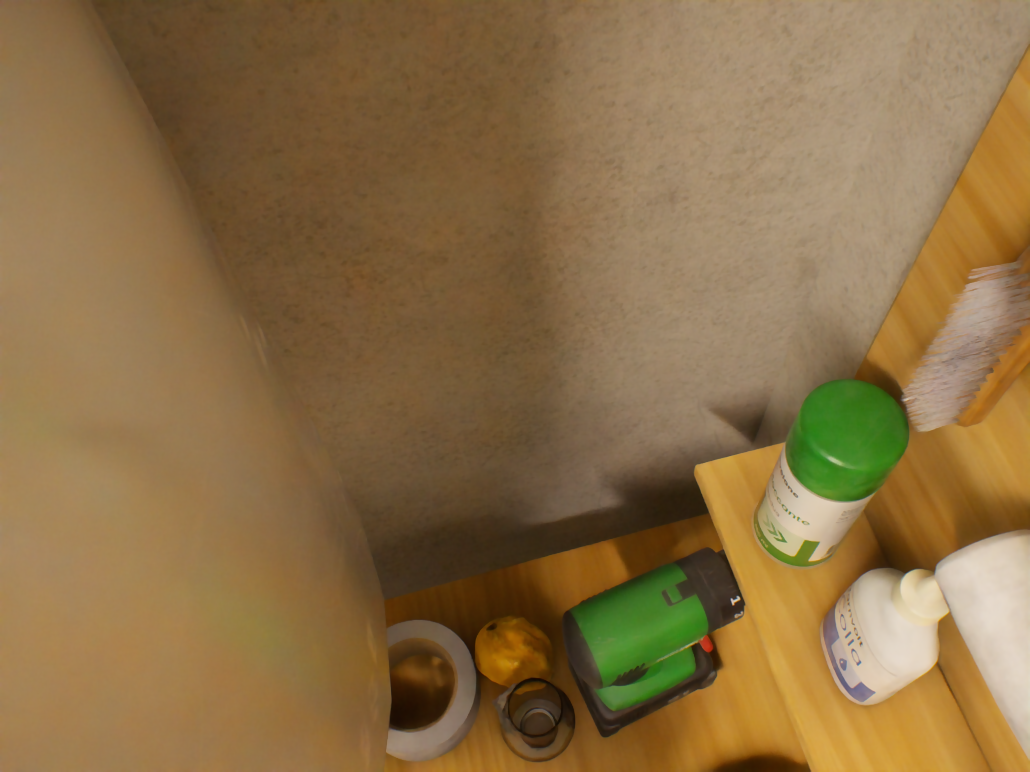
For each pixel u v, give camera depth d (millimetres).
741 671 896
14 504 132
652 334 762
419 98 494
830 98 577
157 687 179
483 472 901
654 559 955
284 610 253
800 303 781
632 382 823
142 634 171
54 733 149
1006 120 454
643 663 708
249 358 250
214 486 203
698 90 542
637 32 495
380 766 382
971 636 467
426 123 510
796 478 603
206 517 199
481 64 486
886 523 692
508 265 634
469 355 717
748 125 578
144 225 184
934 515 618
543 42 484
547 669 871
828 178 645
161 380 179
